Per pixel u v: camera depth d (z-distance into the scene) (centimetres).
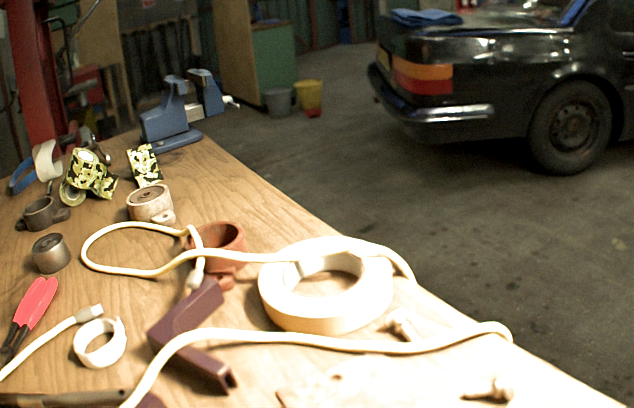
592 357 137.4
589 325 152.7
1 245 52.3
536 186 263.1
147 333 33.9
